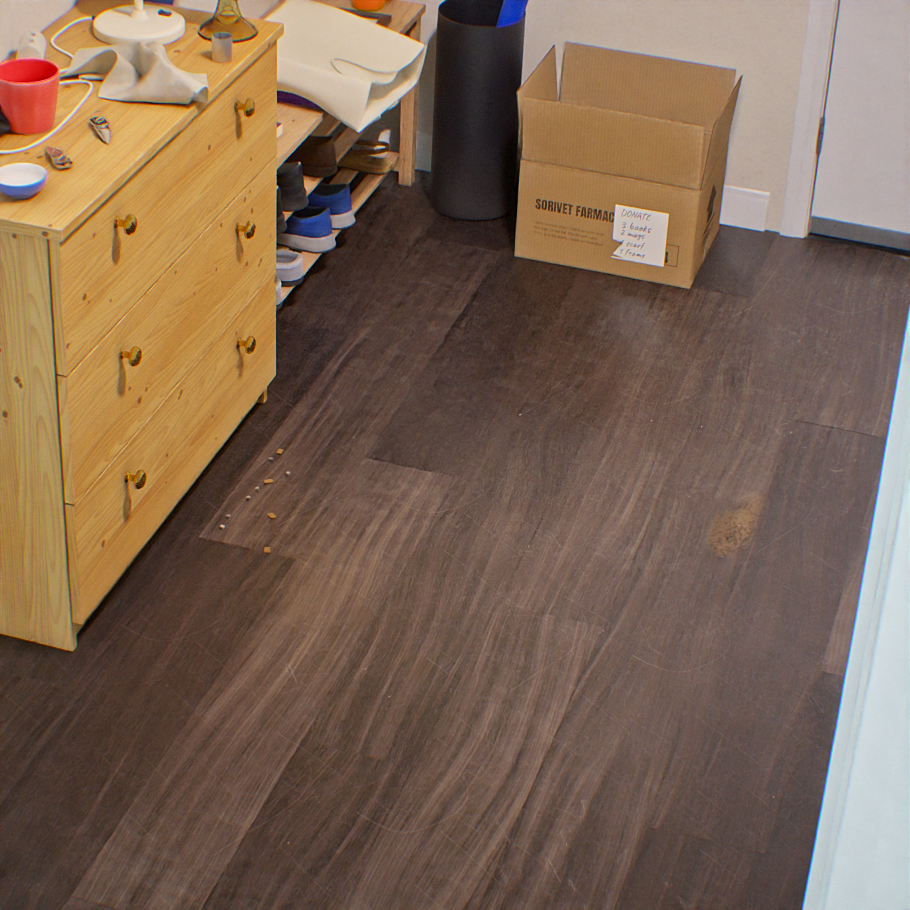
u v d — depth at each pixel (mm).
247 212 4027
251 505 4090
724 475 4251
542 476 4218
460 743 3541
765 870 3320
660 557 4008
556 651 3757
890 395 4538
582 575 3949
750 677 3720
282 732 3542
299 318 4696
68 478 3503
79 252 3351
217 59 3805
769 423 4422
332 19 4714
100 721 3542
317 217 4761
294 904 3212
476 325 4705
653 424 4398
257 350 4233
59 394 3422
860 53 4873
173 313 3775
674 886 3281
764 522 4120
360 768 3477
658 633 3814
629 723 3603
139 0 3880
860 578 3980
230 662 3689
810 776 3509
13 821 3331
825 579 3973
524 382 4513
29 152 3470
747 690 3690
